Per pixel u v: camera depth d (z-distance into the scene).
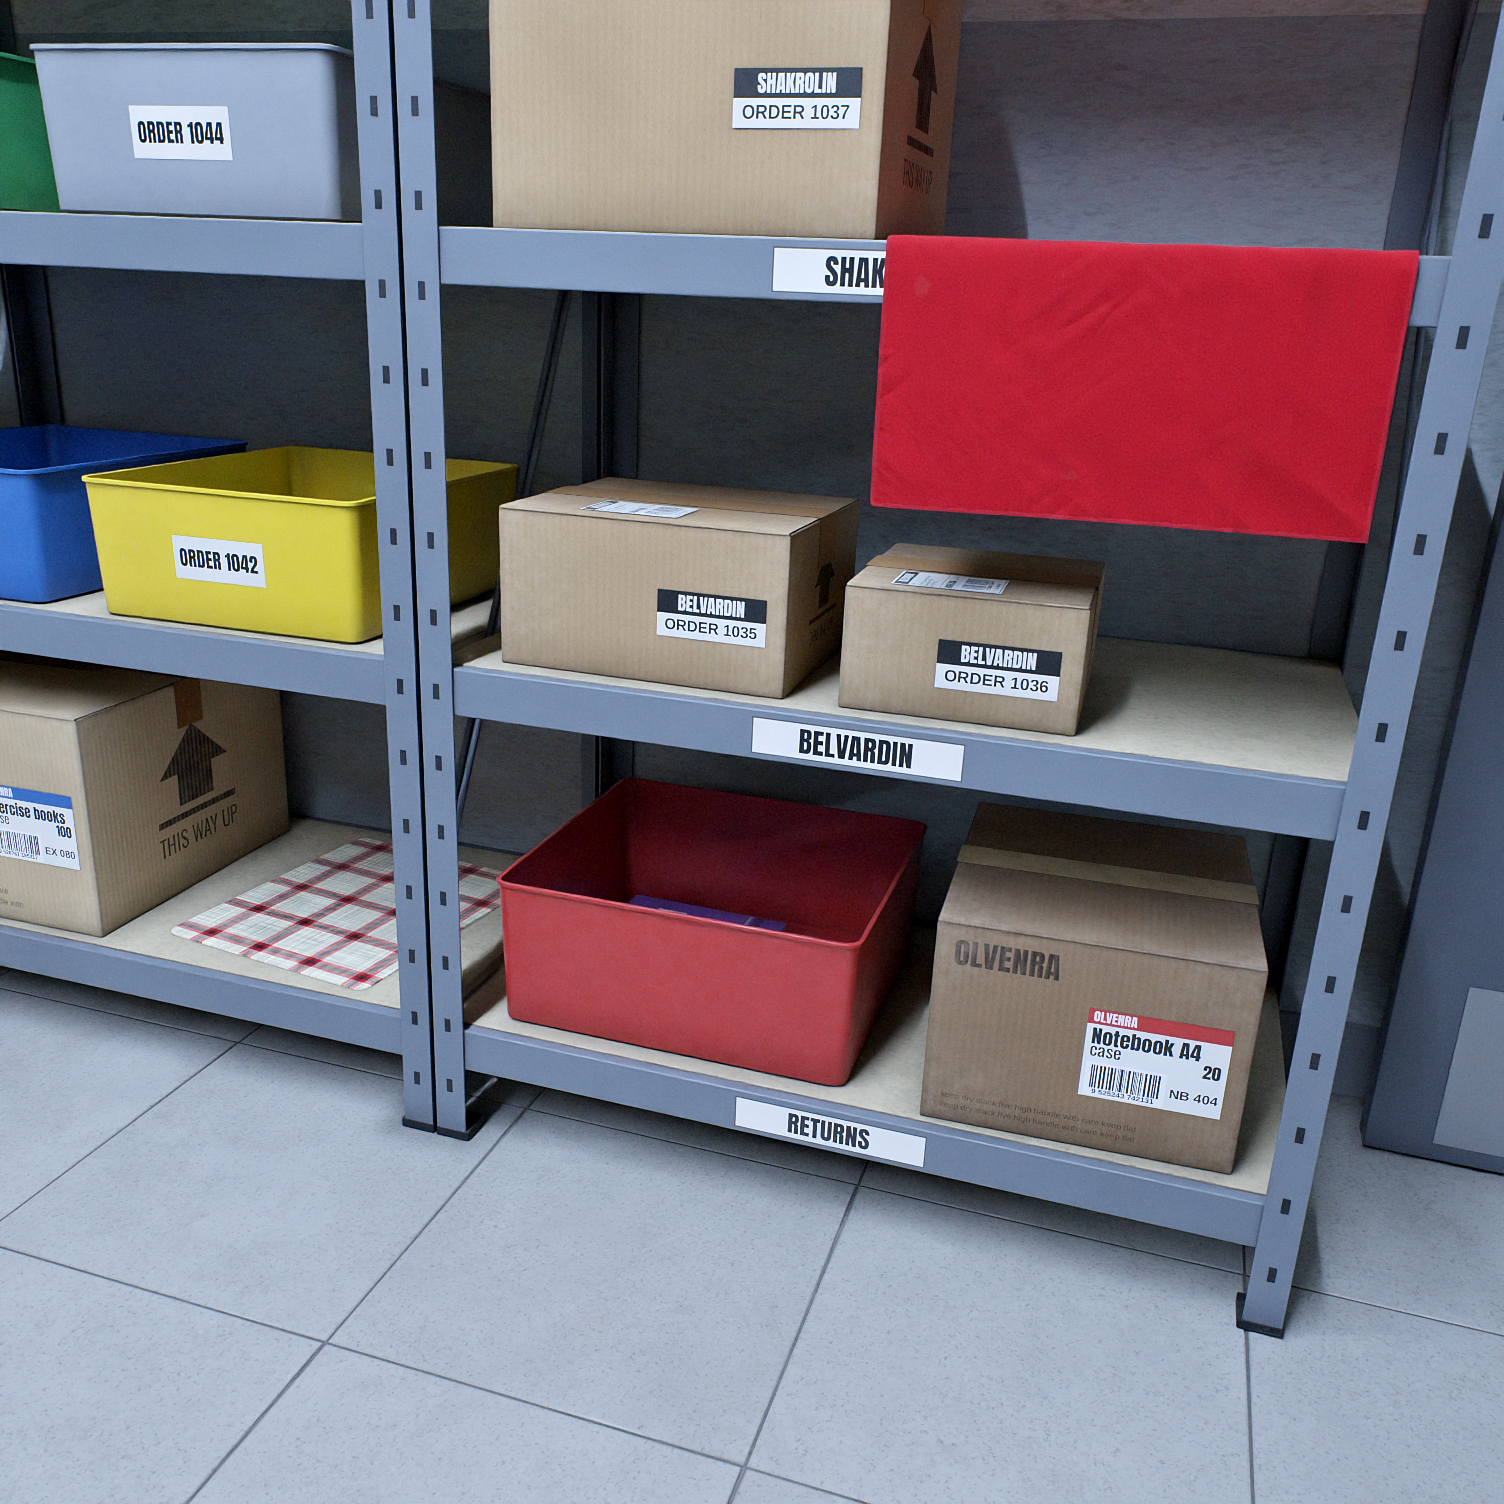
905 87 1.163
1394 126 1.379
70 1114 1.547
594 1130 1.557
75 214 1.332
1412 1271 1.387
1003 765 1.206
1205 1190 1.271
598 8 1.157
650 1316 1.279
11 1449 1.109
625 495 1.416
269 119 1.266
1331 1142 1.597
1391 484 1.477
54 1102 1.568
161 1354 1.211
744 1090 1.398
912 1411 1.184
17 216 1.352
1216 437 1.067
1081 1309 1.313
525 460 1.529
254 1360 1.209
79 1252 1.332
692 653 1.306
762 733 1.269
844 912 1.731
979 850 1.456
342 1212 1.404
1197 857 1.464
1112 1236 1.418
